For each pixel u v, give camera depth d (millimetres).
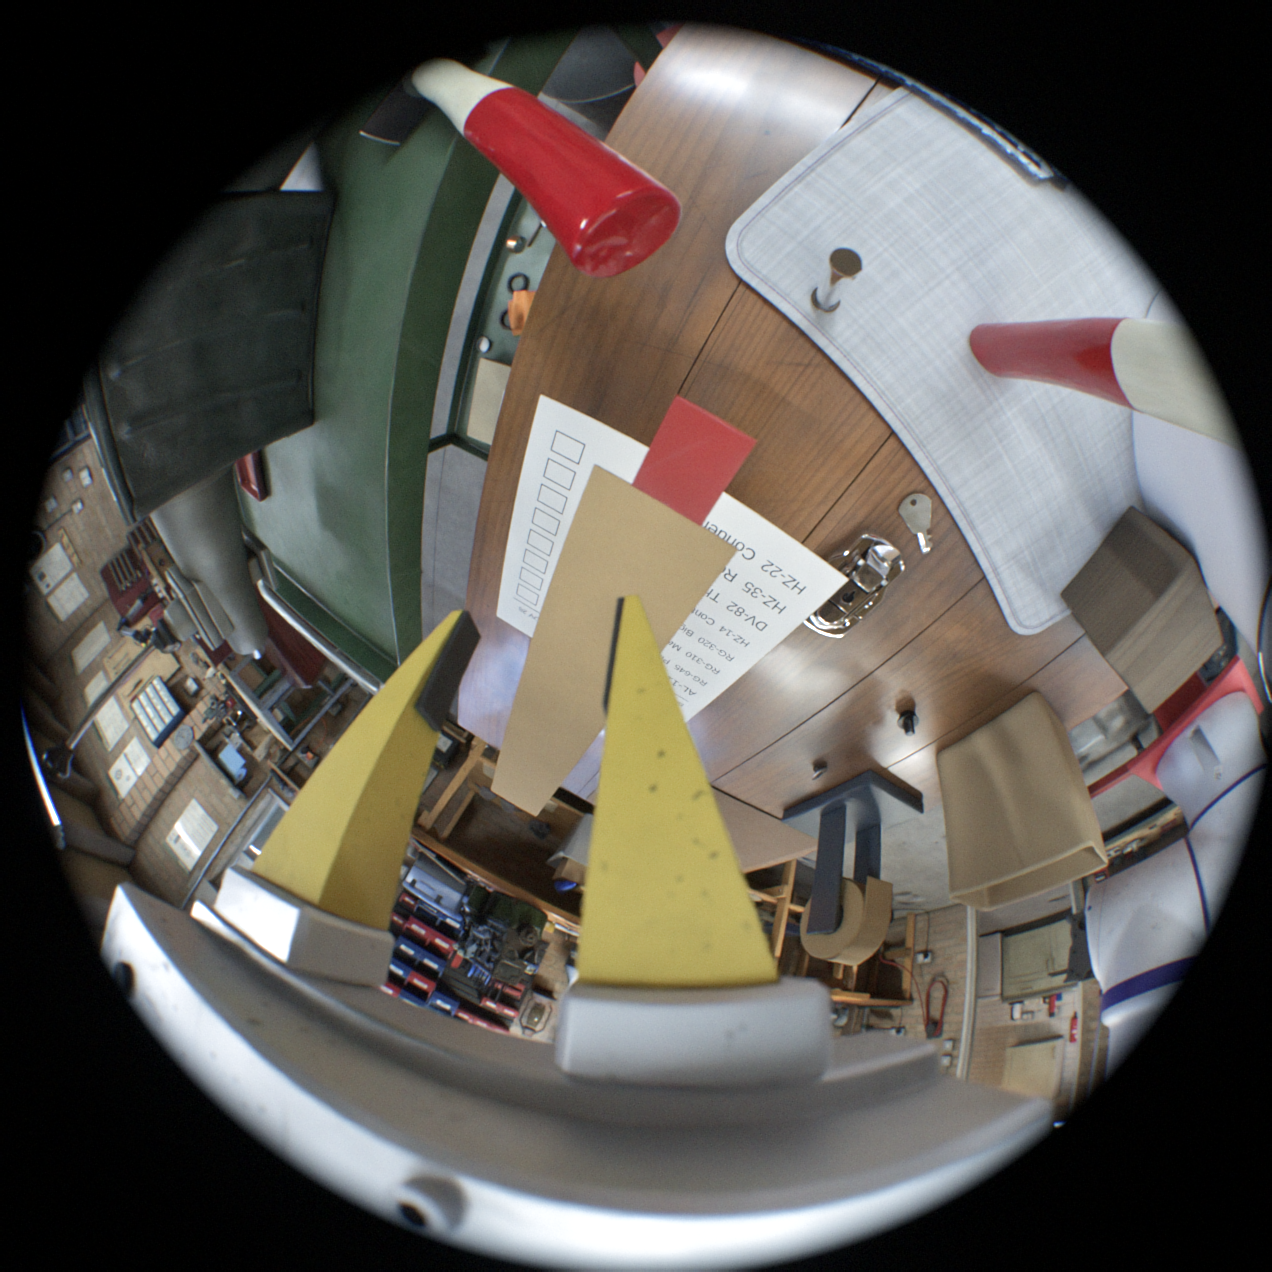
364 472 293
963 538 198
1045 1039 1267
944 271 102
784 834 506
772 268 137
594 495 114
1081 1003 733
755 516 185
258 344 150
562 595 146
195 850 1102
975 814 240
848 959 278
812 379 177
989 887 235
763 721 370
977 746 275
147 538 1355
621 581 133
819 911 321
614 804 52
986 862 204
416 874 1532
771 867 2455
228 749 1488
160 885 813
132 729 1106
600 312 183
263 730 1682
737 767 434
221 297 89
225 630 299
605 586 136
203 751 1342
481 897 1361
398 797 65
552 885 2161
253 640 356
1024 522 168
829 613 253
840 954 275
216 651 836
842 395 176
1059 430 123
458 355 885
